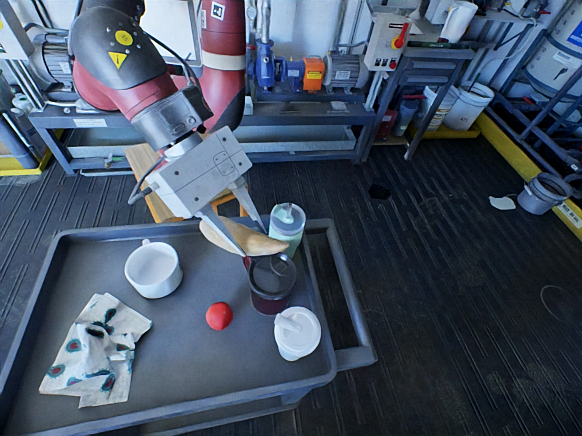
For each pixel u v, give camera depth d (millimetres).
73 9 1822
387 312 1598
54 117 1617
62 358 617
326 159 2270
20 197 1784
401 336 1524
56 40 1799
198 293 741
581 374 1511
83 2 461
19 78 1529
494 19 2069
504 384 1435
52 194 1825
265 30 1718
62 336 644
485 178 2444
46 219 1710
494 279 1818
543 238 2088
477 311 1666
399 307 1625
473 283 1781
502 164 2599
